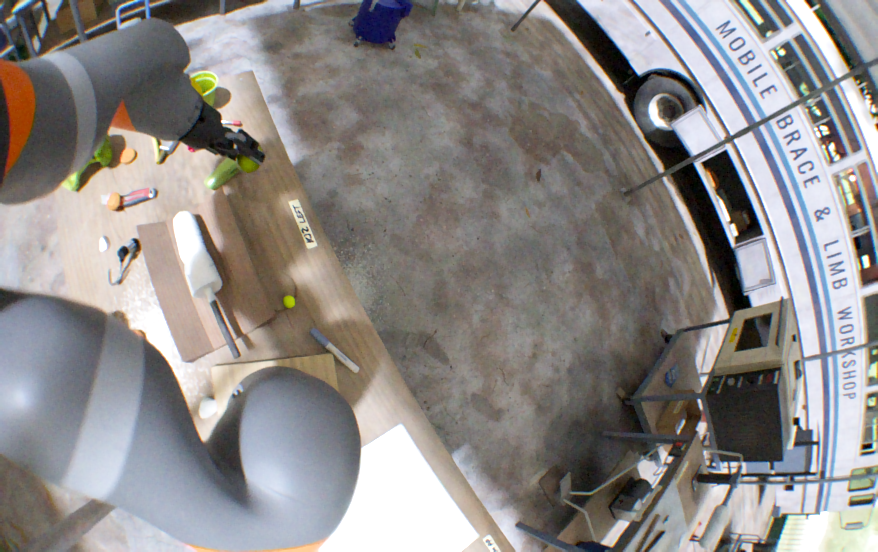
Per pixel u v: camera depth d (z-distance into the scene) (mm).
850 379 1965
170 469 155
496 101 2400
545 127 2577
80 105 148
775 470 1901
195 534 169
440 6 2512
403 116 1982
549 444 1861
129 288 555
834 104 2125
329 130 1744
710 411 1569
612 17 2913
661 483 1322
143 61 218
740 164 2644
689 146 2990
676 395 1770
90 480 104
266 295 645
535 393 1901
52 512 593
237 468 241
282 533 229
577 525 1601
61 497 663
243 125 754
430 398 1633
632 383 2308
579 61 3328
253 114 772
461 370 1740
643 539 1109
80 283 491
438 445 782
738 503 3039
